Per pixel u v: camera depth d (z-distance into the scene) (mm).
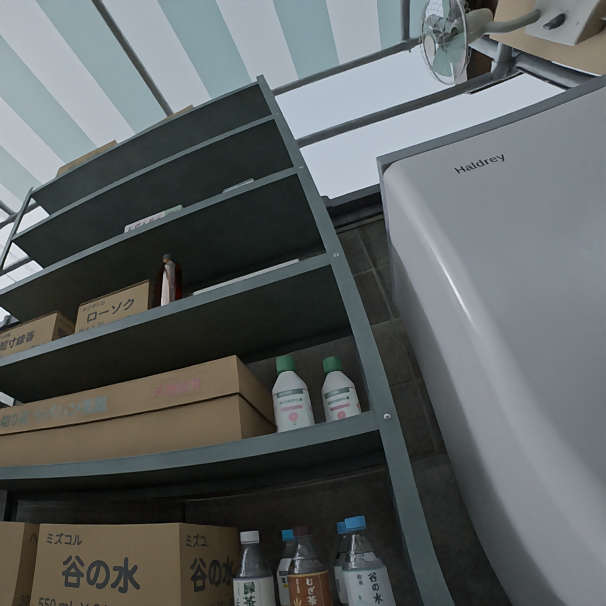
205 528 660
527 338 339
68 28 1607
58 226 1480
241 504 919
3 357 1048
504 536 428
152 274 1261
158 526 605
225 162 1283
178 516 969
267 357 1035
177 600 514
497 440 369
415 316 685
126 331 947
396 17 1646
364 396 953
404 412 877
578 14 884
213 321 925
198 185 1359
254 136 1203
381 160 577
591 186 392
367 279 1141
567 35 915
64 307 1388
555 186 412
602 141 419
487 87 1653
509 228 412
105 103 1994
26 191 2478
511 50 1193
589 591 292
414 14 1636
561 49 983
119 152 1571
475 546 646
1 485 1030
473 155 498
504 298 372
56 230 1497
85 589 588
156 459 659
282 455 712
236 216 1074
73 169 1599
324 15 1624
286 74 1911
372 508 776
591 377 298
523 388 318
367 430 530
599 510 258
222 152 1251
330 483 854
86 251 1150
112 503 1089
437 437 805
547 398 303
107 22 1581
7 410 934
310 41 1741
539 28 978
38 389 1227
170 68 1860
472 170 484
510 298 369
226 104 1414
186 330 953
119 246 1151
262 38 1721
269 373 1118
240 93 1376
